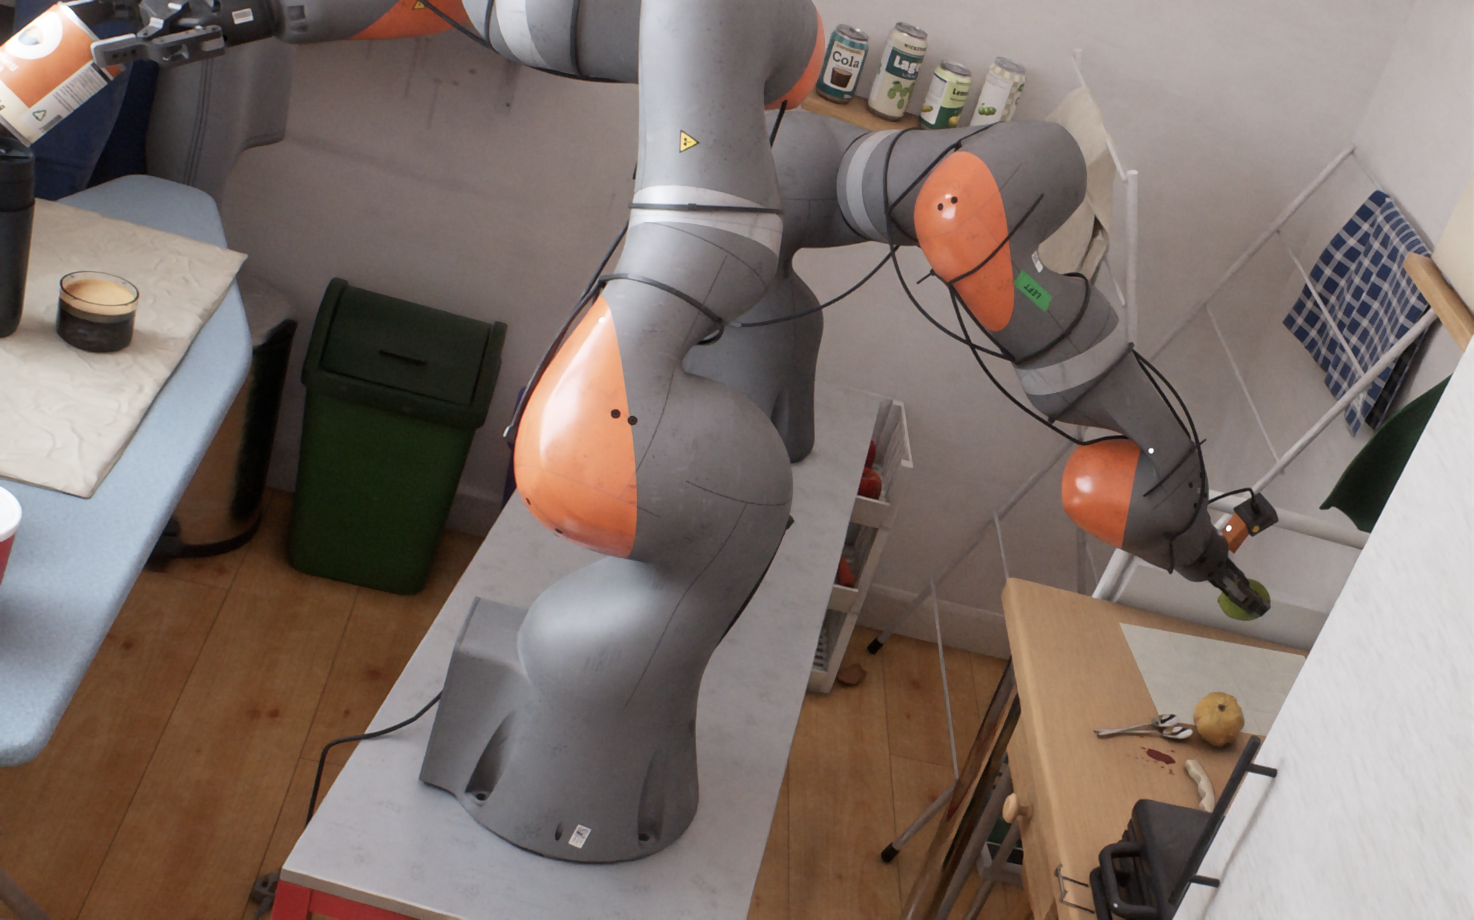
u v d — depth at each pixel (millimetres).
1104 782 2157
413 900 1580
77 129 2100
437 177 3058
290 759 2745
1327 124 3261
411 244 3110
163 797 2589
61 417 1733
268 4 1698
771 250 1645
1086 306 2065
